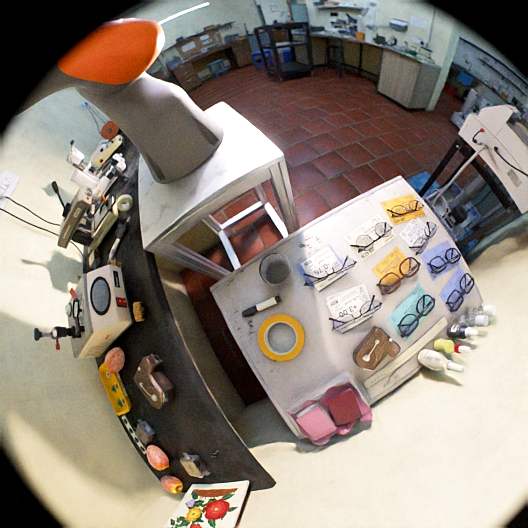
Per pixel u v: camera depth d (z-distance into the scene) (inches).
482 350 9.77
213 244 48.98
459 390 8.79
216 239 47.80
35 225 8.03
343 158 47.60
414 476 5.18
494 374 6.63
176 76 60.80
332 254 17.78
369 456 9.33
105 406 12.64
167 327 13.38
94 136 22.75
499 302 11.81
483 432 4.04
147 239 13.69
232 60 71.00
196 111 10.30
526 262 9.75
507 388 4.64
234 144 13.73
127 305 13.48
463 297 14.20
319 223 18.74
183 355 12.99
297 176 48.80
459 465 3.58
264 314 18.32
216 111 15.83
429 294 15.78
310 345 17.19
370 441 10.96
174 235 14.88
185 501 7.99
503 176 9.06
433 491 3.29
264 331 17.14
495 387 5.73
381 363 15.78
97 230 15.17
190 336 40.04
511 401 3.65
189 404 12.15
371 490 6.03
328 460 11.29
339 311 16.84
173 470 11.40
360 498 5.79
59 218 13.67
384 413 13.47
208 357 41.84
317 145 49.76
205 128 12.02
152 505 7.38
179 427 12.00
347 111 51.06
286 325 17.83
